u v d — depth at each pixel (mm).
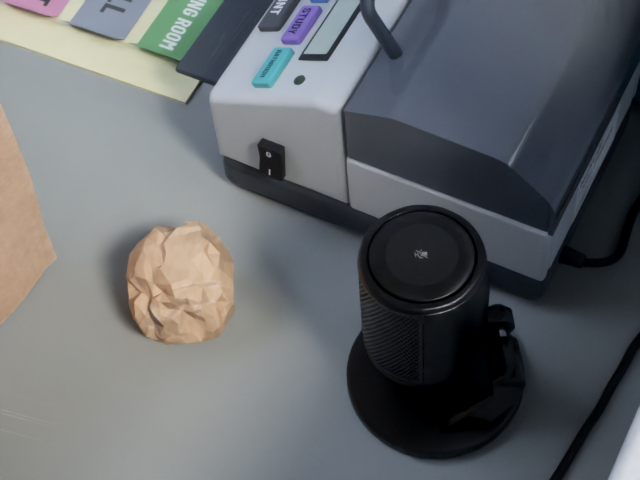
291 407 796
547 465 767
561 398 789
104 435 794
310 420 791
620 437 773
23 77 948
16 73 950
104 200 886
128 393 808
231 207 877
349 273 844
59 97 936
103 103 930
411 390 760
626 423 778
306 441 784
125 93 934
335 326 824
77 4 979
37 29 968
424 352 702
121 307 841
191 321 795
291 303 835
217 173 892
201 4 970
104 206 883
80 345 828
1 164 756
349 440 783
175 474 778
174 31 958
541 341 810
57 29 967
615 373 790
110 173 898
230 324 829
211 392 805
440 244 687
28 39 963
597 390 790
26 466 787
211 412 798
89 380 815
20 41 963
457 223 694
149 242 800
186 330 795
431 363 713
